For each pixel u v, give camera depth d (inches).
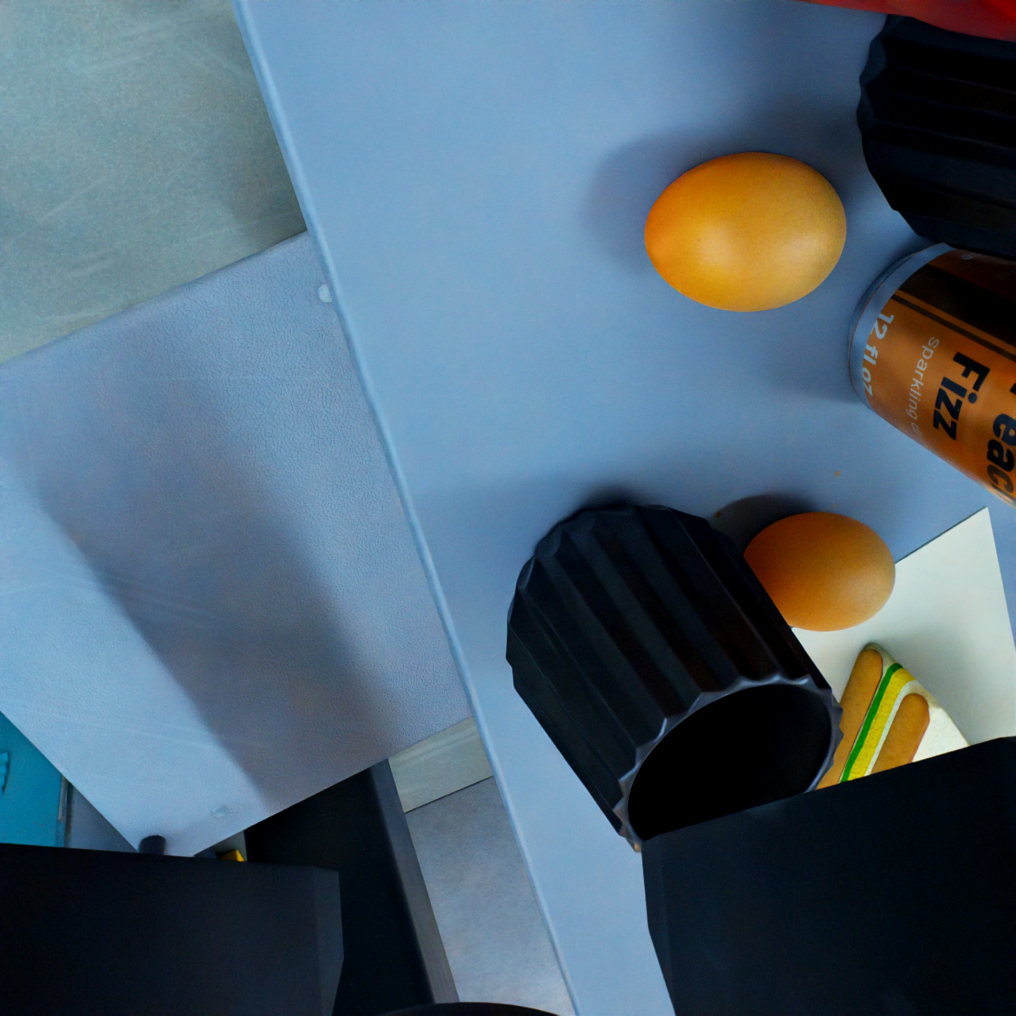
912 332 11.67
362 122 9.72
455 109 9.96
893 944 2.26
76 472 22.00
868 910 2.36
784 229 9.97
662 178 11.11
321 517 24.73
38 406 20.98
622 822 10.47
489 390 11.76
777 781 11.69
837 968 2.53
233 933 3.12
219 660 25.91
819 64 11.03
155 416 21.95
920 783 2.11
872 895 2.34
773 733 12.02
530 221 10.84
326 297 21.80
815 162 11.65
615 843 17.24
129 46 33.35
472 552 12.92
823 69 11.08
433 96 9.82
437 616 27.64
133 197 35.80
